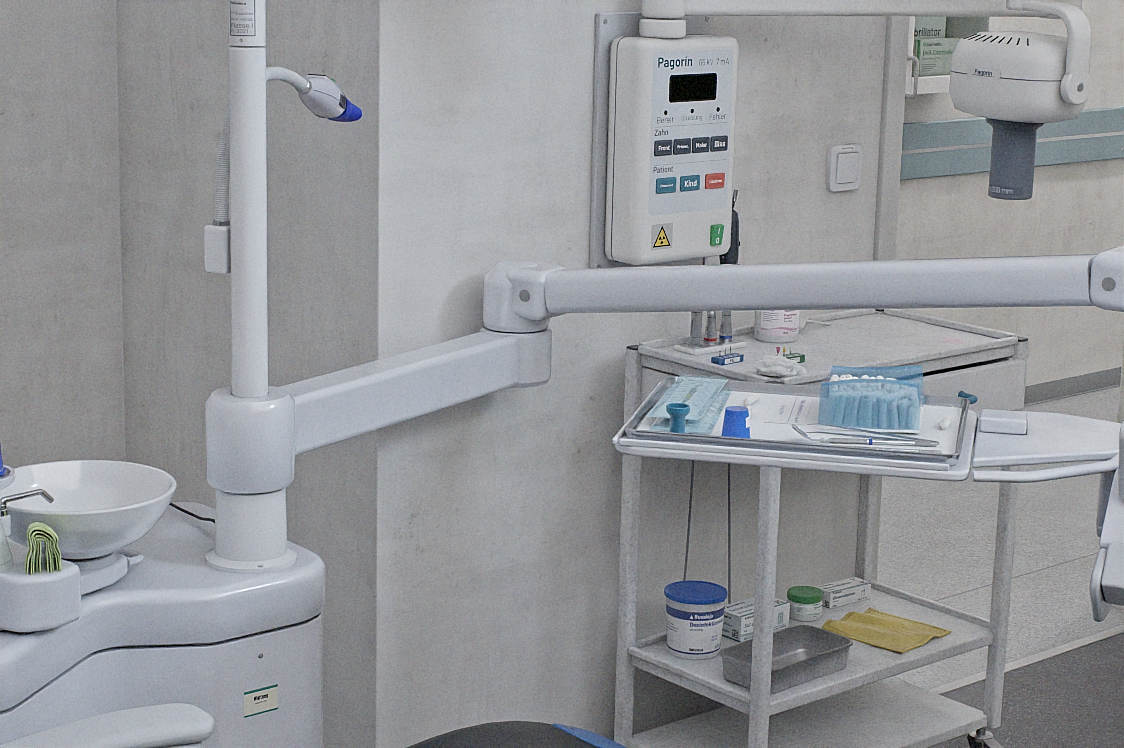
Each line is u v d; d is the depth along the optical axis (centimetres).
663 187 329.8
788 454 233.0
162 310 359.4
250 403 263.7
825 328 358.1
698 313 335.6
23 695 241.8
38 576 242.3
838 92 366.4
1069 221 653.2
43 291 359.8
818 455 232.4
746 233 358.0
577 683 351.5
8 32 347.2
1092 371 675.5
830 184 367.8
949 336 354.1
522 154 323.3
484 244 321.7
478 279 322.2
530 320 313.3
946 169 607.8
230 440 264.2
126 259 366.8
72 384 366.6
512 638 340.2
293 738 273.2
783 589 380.8
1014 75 315.1
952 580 484.4
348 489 322.8
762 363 321.5
